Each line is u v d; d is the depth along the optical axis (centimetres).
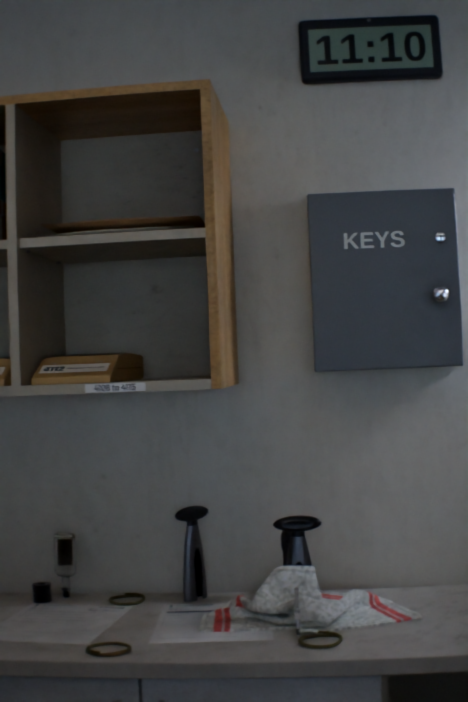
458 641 162.1
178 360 211.0
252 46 212.1
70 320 213.3
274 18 211.8
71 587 213.1
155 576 211.5
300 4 211.4
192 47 213.3
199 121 203.5
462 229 207.3
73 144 214.1
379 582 207.2
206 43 213.0
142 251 197.2
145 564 211.7
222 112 199.6
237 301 211.2
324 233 200.7
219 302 179.3
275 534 209.4
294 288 210.2
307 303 209.9
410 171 208.5
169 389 177.8
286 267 210.4
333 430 208.8
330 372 209.1
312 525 184.4
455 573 205.8
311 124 210.6
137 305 212.1
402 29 205.6
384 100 209.3
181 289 211.3
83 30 215.6
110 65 214.8
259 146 211.5
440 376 207.1
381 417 208.0
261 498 209.8
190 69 213.2
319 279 200.6
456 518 206.1
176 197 211.8
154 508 211.8
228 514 210.4
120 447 212.7
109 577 212.4
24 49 216.7
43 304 197.4
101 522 212.8
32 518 214.2
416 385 207.5
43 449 214.3
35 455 214.4
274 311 210.5
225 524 210.4
